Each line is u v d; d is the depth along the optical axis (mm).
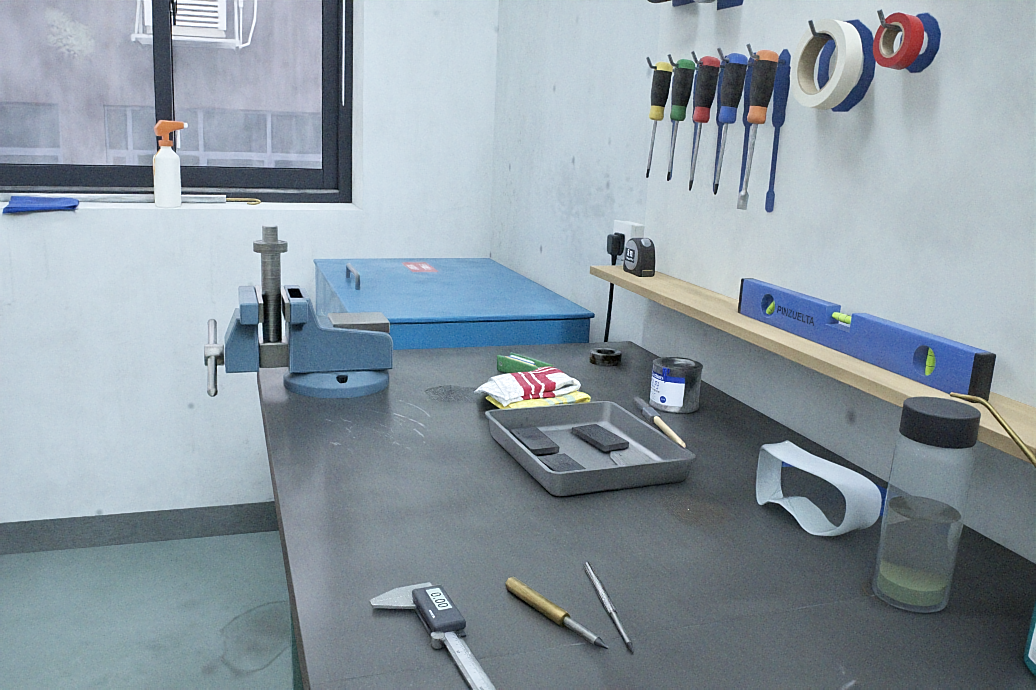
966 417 755
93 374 2478
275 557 2590
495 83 2648
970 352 885
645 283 1515
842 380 1003
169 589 2380
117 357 2488
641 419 1317
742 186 1377
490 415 1193
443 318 1754
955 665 716
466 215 2718
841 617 786
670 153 1501
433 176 2656
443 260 2486
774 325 1208
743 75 1317
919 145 1020
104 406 2508
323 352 1366
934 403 792
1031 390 885
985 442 810
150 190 2632
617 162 1856
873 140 1093
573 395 1283
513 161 2513
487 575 835
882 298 1090
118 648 2098
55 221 2351
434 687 662
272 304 1353
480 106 2650
